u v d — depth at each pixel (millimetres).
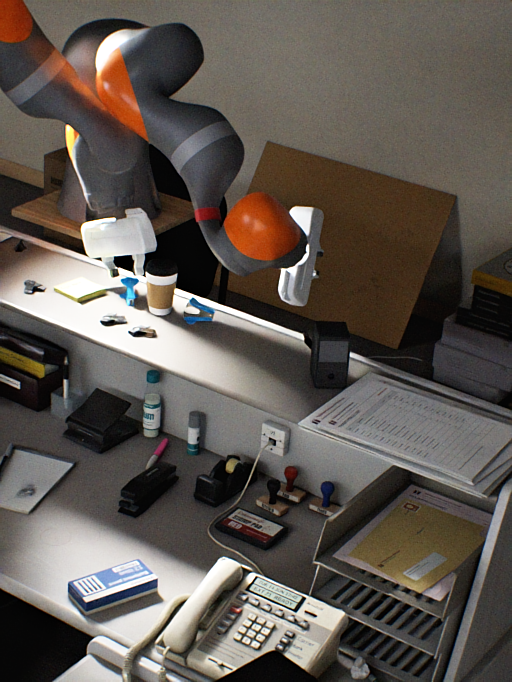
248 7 5573
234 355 2891
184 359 2864
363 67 5376
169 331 2966
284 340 2962
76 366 3368
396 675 2578
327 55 5446
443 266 5476
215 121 2837
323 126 5565
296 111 5612
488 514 2758
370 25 5299
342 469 3018
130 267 4272
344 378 2789
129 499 2970
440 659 2541
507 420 2710
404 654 2646
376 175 5493
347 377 2840
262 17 5552
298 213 2986
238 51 5670
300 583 2815
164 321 3004
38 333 3402
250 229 2768
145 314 3027
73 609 2702
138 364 3251
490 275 4884
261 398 2746
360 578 2557
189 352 2891
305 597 2606
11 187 6497
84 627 2675
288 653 2529
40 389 3302
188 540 2918
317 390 2786
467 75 5147
